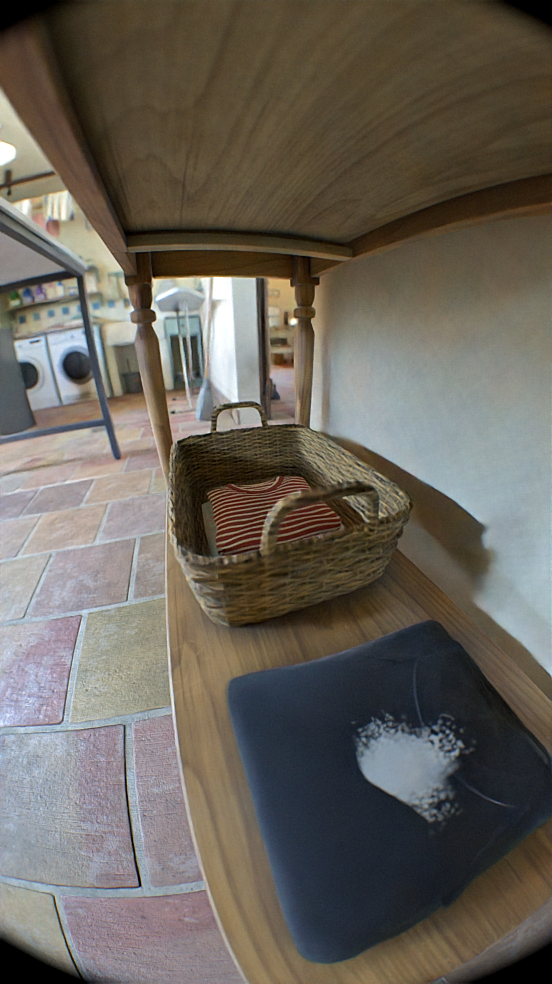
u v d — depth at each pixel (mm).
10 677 373
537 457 241
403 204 219
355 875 89
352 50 51
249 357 1608
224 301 1613
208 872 109
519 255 198
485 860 81
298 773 153
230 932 66
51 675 397
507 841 89
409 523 454
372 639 294
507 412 264
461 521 351
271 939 62
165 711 375
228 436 582
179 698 237
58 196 1613
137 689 401
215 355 2361
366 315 453
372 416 501
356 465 430
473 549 337
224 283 1531
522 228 183
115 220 206
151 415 536
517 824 97
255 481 627
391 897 73
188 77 68
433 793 131
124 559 689
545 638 241
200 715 224
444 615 314
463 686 212
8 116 681
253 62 62
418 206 218
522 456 257
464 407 317
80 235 2489
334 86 79
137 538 770
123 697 386
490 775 136
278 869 100
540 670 243
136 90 69
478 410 299
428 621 288
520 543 271
